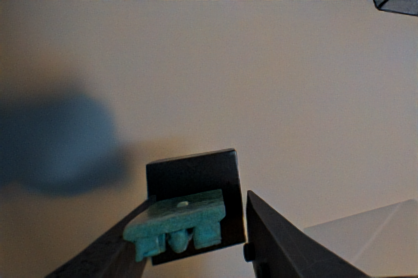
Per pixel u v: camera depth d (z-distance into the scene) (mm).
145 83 179
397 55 290
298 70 232
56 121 152
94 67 172
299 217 179
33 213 132
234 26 227
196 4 222
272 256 82
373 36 289
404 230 206
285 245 78
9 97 149
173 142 170
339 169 205
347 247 184
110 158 154
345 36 273
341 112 229
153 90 179
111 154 155
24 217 130
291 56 235
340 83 243
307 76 233
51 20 174
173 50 197
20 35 164
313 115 218
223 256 156
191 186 113
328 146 210
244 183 175
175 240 69
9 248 124
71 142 150
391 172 222
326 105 227
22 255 125
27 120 147
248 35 228
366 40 282
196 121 181
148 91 178
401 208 213
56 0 181
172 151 167
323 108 224
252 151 186
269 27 240
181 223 69
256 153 187
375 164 219
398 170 225
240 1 241
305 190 188
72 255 131
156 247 67
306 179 192
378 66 272
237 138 186
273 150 192
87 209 140
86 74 168
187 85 189
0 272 120
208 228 70
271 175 184
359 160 215
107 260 68
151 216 73
